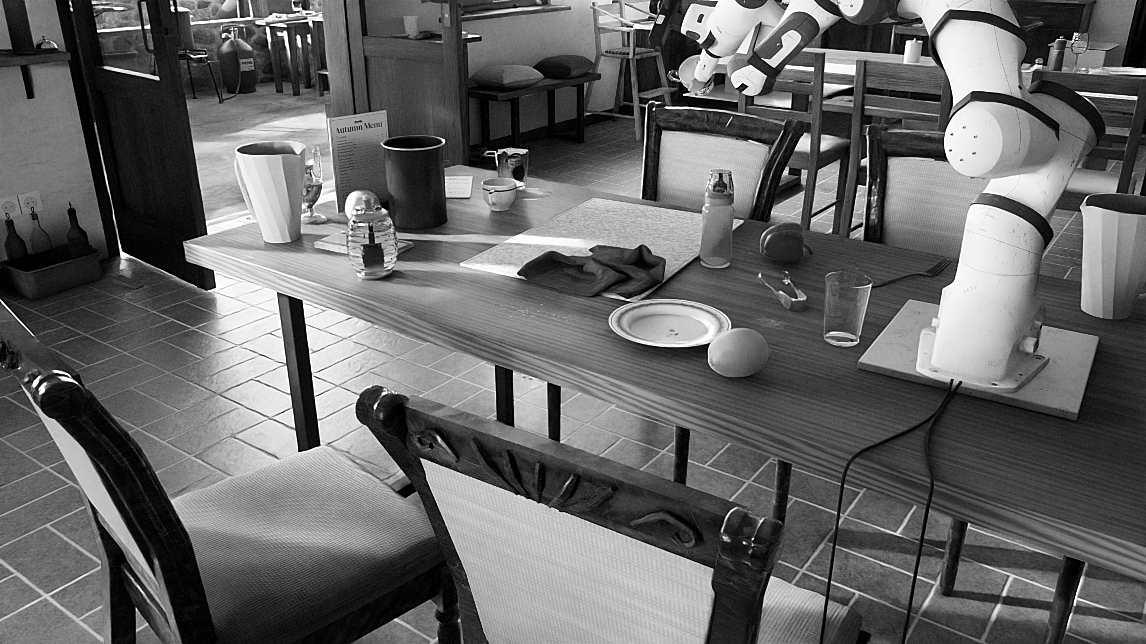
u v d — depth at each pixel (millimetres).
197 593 1217
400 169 1977
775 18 1760
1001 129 1211
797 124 2321
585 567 922
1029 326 1344
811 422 1242
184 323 3456
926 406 1285
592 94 6908
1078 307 1624
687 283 1726
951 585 2044
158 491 1126
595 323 1550
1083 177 3644
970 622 1981
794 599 1334
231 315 3529
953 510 1113
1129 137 3292
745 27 1785
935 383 1335
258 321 3476
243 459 2576
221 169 5647
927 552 2203
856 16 1418
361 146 2089
